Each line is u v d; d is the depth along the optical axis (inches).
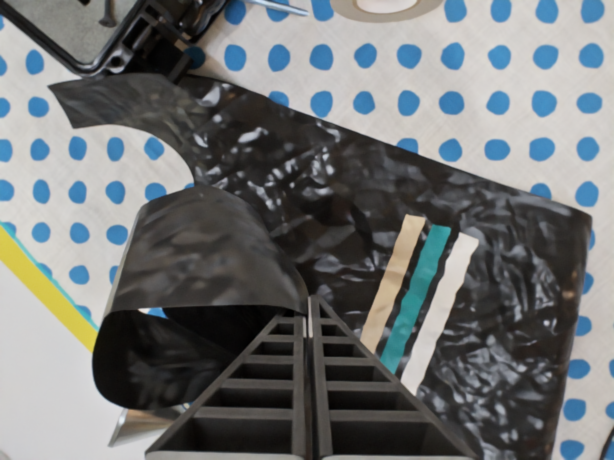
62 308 13.59
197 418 4.03
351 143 12.32
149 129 12.68
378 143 12.26
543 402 11.57
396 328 12.73
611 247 12.16
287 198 12.65
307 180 12.55
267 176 12.60
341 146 12.35
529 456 11.70
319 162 12.45
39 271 13.54
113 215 13.17
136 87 11.43
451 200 12.26
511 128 12.10
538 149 12.09
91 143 13.03
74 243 13.32
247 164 12.49
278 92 12.50
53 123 13.08
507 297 11.90
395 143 12.38
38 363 13.82
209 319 12.78
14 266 13.60
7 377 13.95
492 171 12.24
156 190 13.01
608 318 12.33
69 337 13.66
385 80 12.25
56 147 13.13
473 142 12.21
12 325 13.78
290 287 5.88
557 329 11.37
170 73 10.57
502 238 11.92
